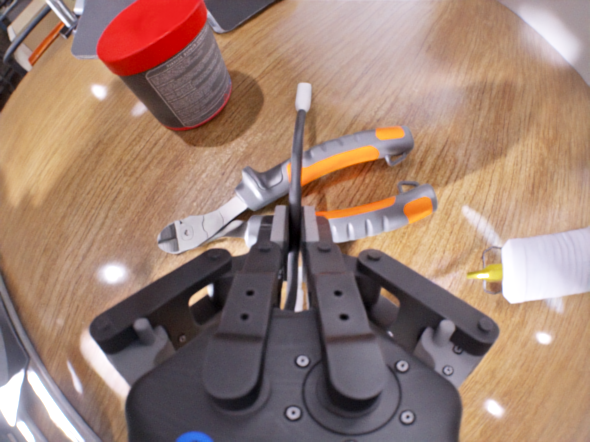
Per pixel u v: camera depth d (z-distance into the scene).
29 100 0.237
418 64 0.203
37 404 0.152
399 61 0.204
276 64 0.207
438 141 0.187
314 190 0.184
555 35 0.197
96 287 0.177
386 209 0.152
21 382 0.134
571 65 0.210
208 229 0.170
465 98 0.195
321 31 0.214
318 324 0.068
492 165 0.182
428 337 0.069
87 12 0.139
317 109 0.196
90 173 0.198
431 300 0.074
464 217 0.175
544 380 0.140
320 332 0.063
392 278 0.084
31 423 0.140
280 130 0.194
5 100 1.442
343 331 0.060
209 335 0.064
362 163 0.186
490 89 0.197
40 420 0.148
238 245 0.179
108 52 0.107
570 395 0.129
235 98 0.202
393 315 0.094
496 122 0.190
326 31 0.214
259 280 0.076
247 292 0.073
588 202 0.169
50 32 0.380
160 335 0.069
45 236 0.189
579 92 0.198
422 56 0.205
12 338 0.144
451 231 0.174
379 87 0.199
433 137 0.188
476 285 0.165
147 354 0.062
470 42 0.210
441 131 0.189
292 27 0.217
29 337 0.169
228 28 0.210
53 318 0.173
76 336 0.170
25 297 0.178
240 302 0.068
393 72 0.202
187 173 0.191
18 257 0.187
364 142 0.160
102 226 0.187
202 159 0.193
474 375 0.151
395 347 0.061
